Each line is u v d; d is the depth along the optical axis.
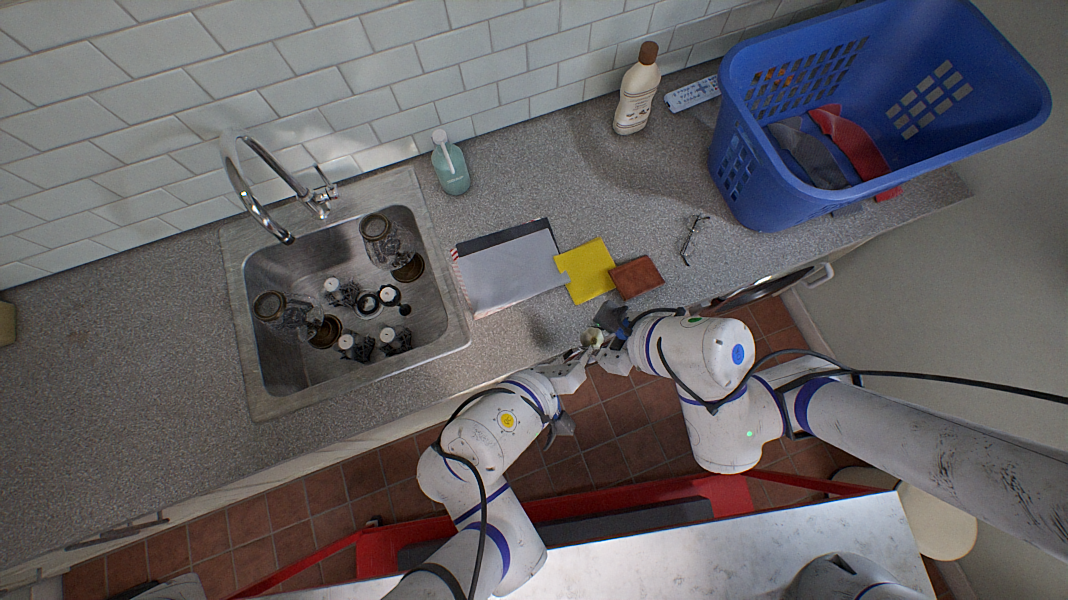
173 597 0.626
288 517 1.693
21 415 0.931
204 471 0.891
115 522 0.865
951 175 1.075
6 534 0.861
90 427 0.921
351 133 0.967
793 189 0.773
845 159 1.089
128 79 0.701
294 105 0.852
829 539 0.838
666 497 1.495
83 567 1.651
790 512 0.853
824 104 1.130
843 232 1.033
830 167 1.078
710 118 1.137
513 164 1.103
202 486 0.883
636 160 1.102
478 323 0.978
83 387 0.947
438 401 0.933
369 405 0.927
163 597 0.611
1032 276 1.024
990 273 1.107
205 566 1.646
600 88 1.129
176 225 1.025
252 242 1.045
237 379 0.948
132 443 0.910
